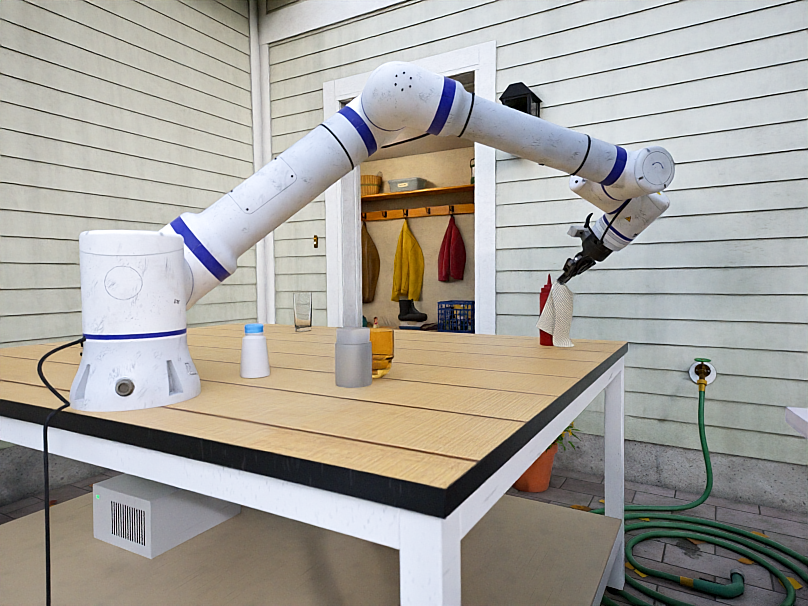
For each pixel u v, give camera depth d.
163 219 2.977
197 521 1.547
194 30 3.149
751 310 2.252
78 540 1.538
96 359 0.861
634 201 1.310
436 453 0.623
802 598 1.643
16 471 2.396
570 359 1.303
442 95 1.043
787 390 2.205
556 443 2.399
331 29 3.278
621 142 2.471
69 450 0.869
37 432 0.915
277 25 3.469
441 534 0.539
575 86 2.567
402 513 0.559
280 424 0.753
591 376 1.151
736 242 2.270
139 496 1.450
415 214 5.268
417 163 5.252
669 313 2.403
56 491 2.500
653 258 2.426
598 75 2.515
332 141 1.132
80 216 2.604
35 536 1.570
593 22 2.512
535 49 2.654
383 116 1.077
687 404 2.387
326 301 3.390
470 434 0.696
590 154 1.139
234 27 3.395
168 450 0.730
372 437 0.687
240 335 1.921
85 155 2.620
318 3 3.295
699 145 2.320
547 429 0.884
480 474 0.601
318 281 3.417
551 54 2.614
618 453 1.618
